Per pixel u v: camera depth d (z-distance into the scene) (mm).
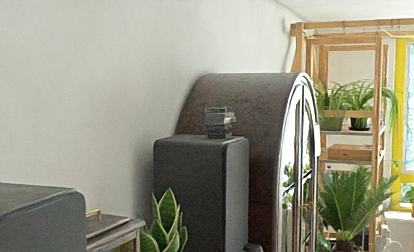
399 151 4937
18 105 1347
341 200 3321
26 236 834
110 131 1758
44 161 1450
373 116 3798
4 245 786
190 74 2359
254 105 2158
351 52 4987
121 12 1794
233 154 1806
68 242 949
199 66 2453
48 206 887
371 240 3870
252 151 2061
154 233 1503
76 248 975
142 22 1933
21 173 1367
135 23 1886
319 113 3882
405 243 4935
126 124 1854
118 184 1819
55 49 1476
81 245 991
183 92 2296
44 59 1434
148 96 1998
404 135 4885
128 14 1838
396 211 4986
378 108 3778
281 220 2103
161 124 2109
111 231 1195
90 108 1645
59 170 1513
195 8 2383
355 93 4124
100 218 1245
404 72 4874
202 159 1771
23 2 1350
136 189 1939
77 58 1573
